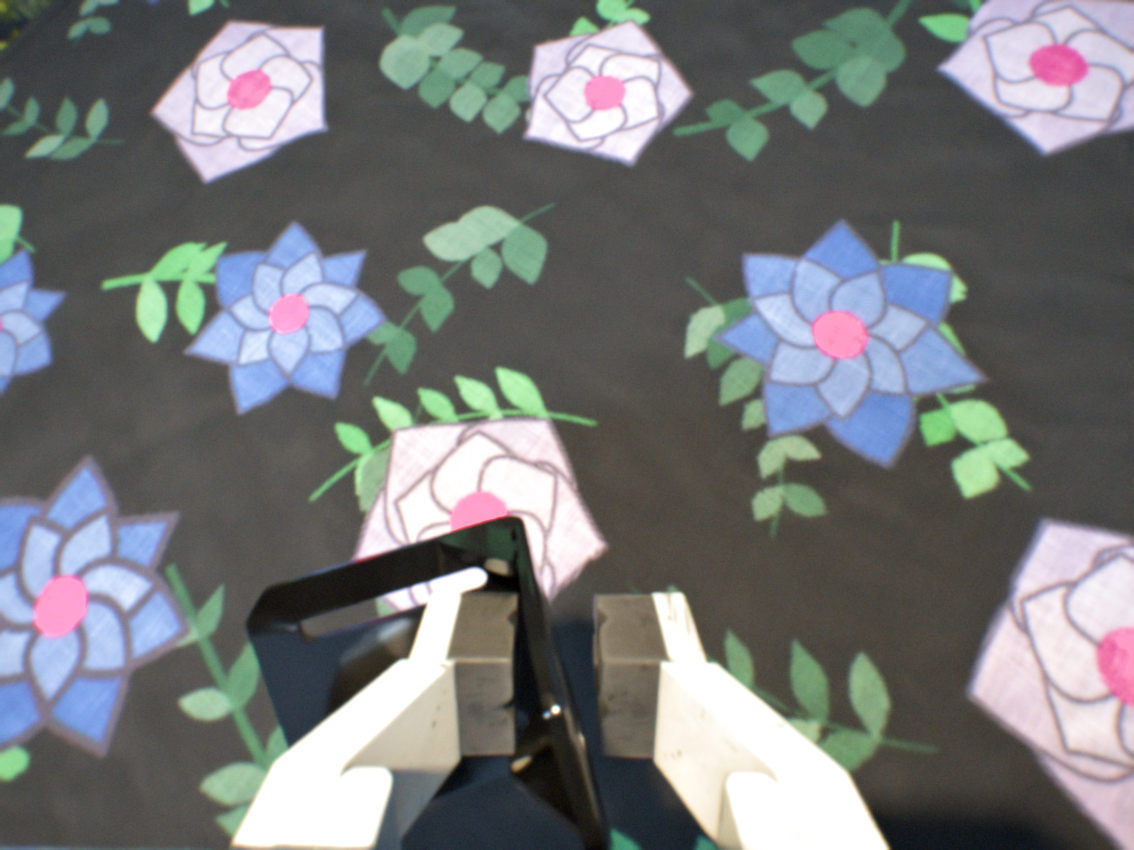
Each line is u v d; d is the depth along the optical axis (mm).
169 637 197
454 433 205
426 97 246
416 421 208
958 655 169
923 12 229
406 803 74
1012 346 190
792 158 218
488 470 200
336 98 252
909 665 169
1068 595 169
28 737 194
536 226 223
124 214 249
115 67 273
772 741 65
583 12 249
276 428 214
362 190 238
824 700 169
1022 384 187
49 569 209
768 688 172
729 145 223
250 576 200
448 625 85
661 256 214
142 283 238
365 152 243
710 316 205
